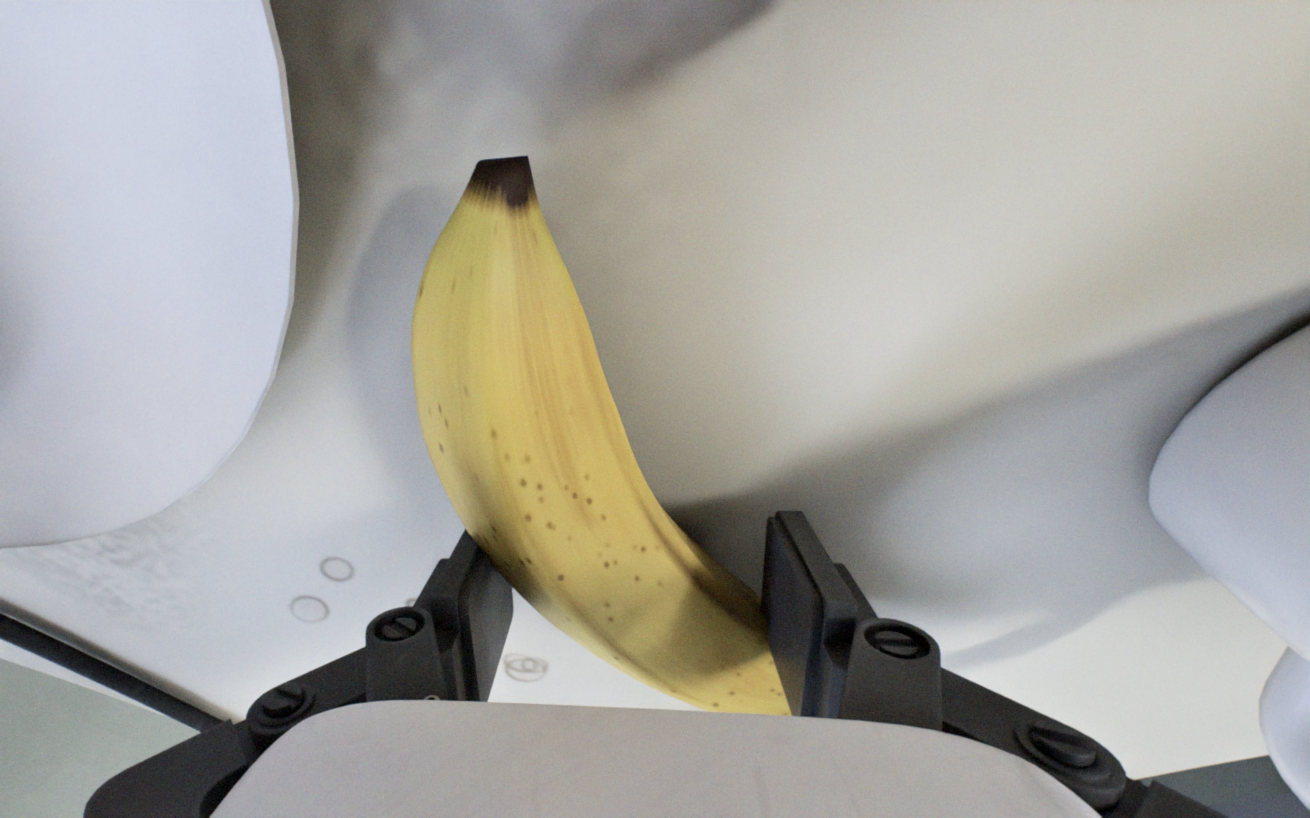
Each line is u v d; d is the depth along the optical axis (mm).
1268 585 110
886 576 162
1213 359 118
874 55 93
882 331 120
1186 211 103
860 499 147
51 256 121
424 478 155
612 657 130
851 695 87
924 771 66
